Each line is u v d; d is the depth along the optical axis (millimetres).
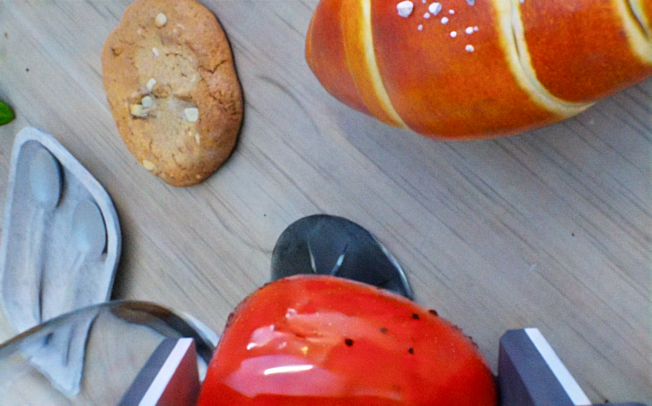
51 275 457
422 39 195
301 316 158
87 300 438
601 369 246
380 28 204
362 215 292
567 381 142
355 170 287
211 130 315
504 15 182
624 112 217
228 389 152
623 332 237
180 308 385
